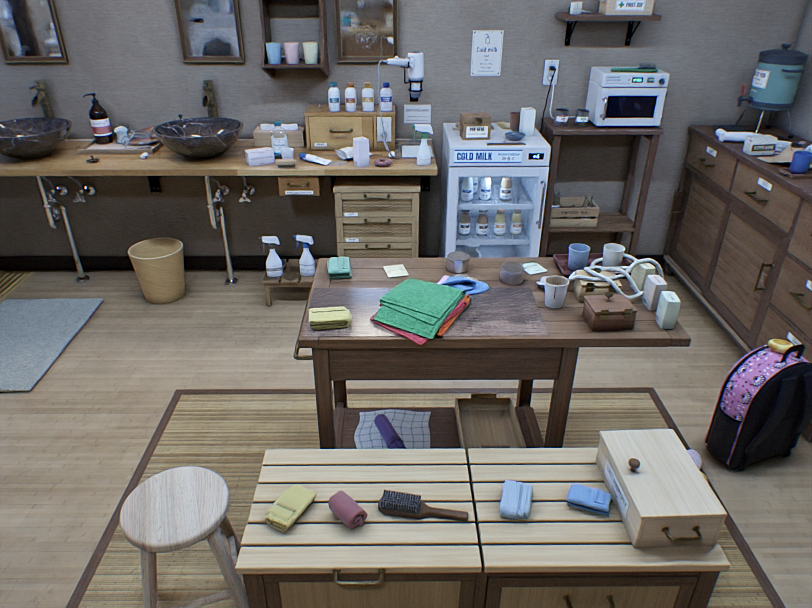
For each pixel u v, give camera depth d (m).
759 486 2.150
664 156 3.343
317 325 1.657
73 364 2.795
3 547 1.927
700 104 3.210
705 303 3.100
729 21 3.018
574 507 1.514
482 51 3.076
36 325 3.072
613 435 1.588
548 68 3.110
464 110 3.217
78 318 3.129
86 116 3.218
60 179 3.382
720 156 2.953
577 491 1.516
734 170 2.831
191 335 3.010
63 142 3.008
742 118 3.247
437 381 2.683
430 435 2.084
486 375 1.722
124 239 3.558
